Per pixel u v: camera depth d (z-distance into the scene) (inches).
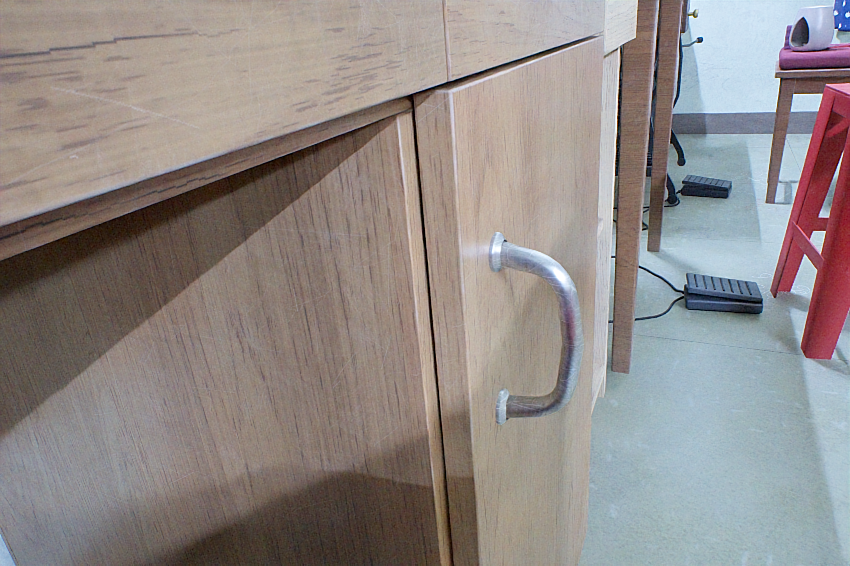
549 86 15.17
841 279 41.44
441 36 8.99
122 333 14.99
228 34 5.08
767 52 108.06
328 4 6.33
